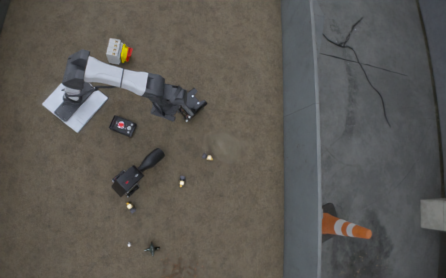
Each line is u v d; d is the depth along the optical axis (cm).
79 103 105.3
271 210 127.5
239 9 137.3
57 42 108.5
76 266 99.7
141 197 111.0
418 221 226.0
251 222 123.8
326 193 198.5
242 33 135.8
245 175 126.0
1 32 101.4
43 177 100.6
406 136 233.7
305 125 116.1
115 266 104.2
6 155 97.2
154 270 108.5
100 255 103.1
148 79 79.0
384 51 240.1
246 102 131.2
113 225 106.2
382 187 216.5
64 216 101.1
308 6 117.5
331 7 226.7
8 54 101.6
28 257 94.7
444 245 226.2
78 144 106.3
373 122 222.5
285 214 128.0
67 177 103.4
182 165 117.8
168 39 123.6
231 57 132.1
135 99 115.6
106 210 106.2
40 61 105.5
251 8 139.7
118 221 107.0
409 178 228.3
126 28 118.4
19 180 97.6
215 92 127.1
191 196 117.2
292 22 132.0
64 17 110.6
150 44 120.8
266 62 137.7
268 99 135.1
